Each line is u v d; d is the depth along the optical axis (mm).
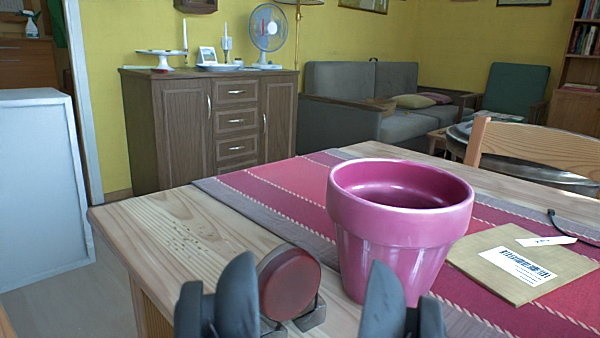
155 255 437
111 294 1462
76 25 1913
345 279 375
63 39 3490
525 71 3550
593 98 3078
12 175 1368
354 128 2800
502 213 598
